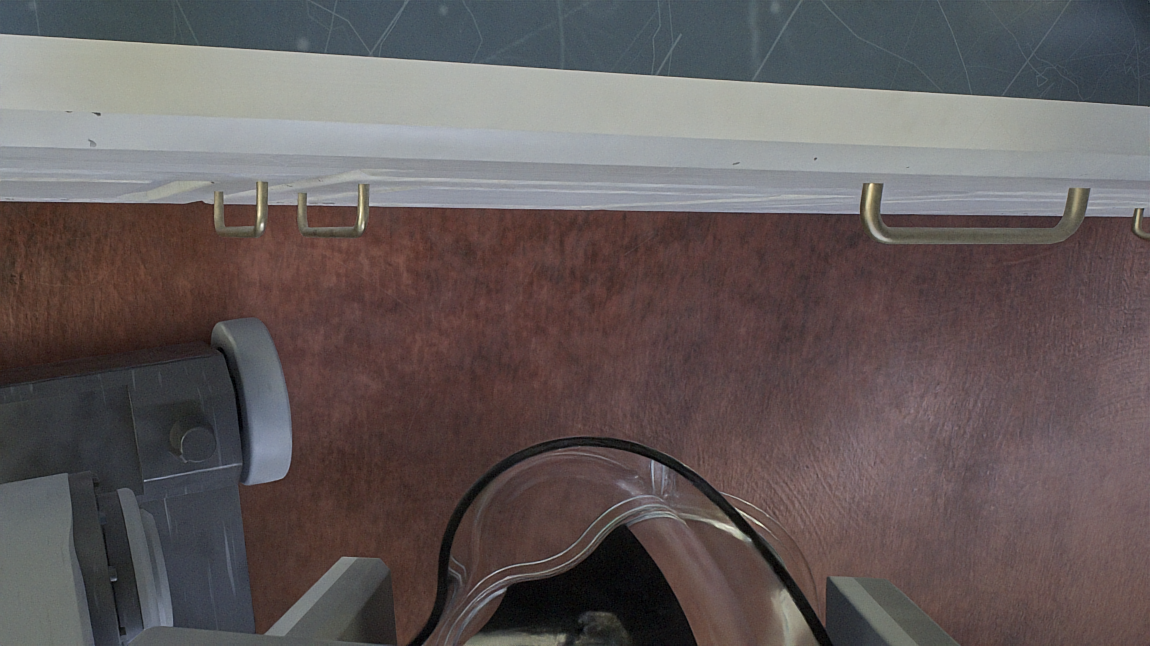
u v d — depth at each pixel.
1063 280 1.410
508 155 0.179
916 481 1.410
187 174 0.452
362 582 0.135
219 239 1.027
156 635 0.091
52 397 0.821
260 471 0.909
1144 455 1.549
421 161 0.184
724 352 1.256
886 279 1.310
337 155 0.172
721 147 0.189
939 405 1.391
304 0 0.158
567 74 0.174
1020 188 0.526
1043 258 1.389
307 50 0.159
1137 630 1.644
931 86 0.199
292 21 0.158
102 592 0.436
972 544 1.474
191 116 0.156
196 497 0.902
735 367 1.266
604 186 0.523
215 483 0.886
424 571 1.191
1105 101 0.214
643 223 1.177
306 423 1.102
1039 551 1.524
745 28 0.183
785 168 0.200
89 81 0.151
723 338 1.250
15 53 0.147
